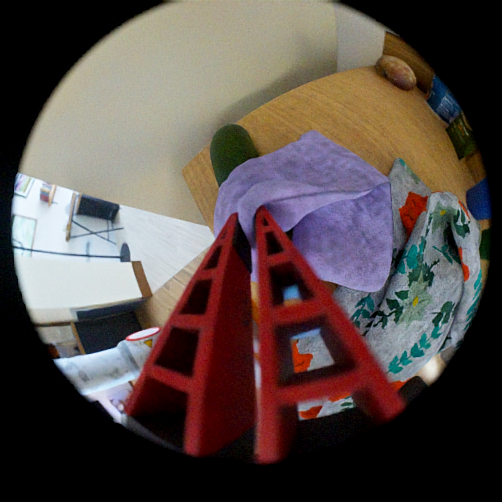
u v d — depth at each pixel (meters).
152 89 0.138
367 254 0.074
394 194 0.085
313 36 0.115
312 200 0.057
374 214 0.082
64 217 0.768
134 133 0.188
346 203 0.090
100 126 0.119
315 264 0.070
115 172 0.219
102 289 0.664
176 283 1.016
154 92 0.146
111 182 0.227
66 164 0.099
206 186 0.164
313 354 0.077
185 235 1.044
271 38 0.122
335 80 0.130
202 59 0.133
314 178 0.094
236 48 0.133
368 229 0.081
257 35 0.111
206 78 0.177
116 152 0.188
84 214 1.126
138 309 1.185
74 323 0.387
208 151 0.174
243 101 0.272
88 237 1.099
